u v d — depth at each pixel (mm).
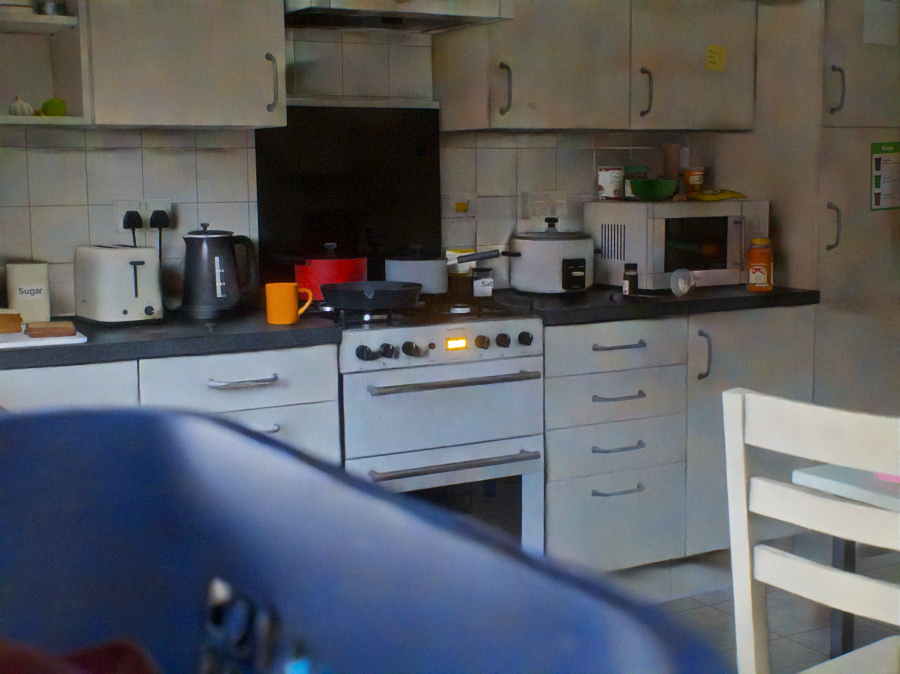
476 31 3725
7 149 3364
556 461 3599
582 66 3842
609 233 4090
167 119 3242
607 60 3885
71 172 3449
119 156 3507
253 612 651
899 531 1802
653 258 3916
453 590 494
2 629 748
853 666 2211
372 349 3272
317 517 599
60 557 761
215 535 703
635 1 3913
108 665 650
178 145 3585
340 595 573
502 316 3514
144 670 645
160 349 2985
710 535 3910
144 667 646
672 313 3724
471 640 480
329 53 3779
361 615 554
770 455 3998
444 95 3904
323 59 3771
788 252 4111
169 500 750
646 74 3961
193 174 3614
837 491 2258
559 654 434
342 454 3303
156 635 744
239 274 3711
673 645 385
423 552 516
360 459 3280
